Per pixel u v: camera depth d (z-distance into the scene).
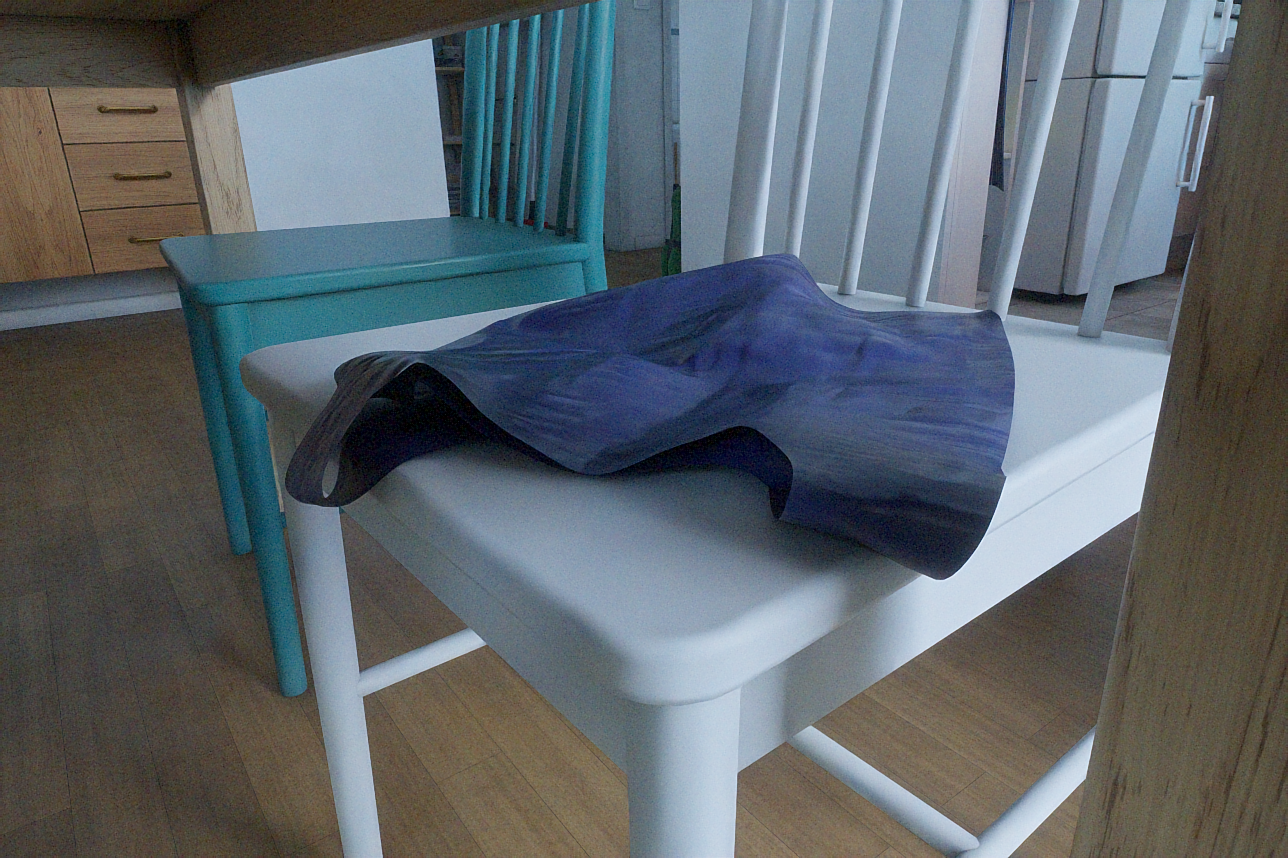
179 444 1.662
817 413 0.329
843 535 0.255
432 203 3.309
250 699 0.913
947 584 0.335
